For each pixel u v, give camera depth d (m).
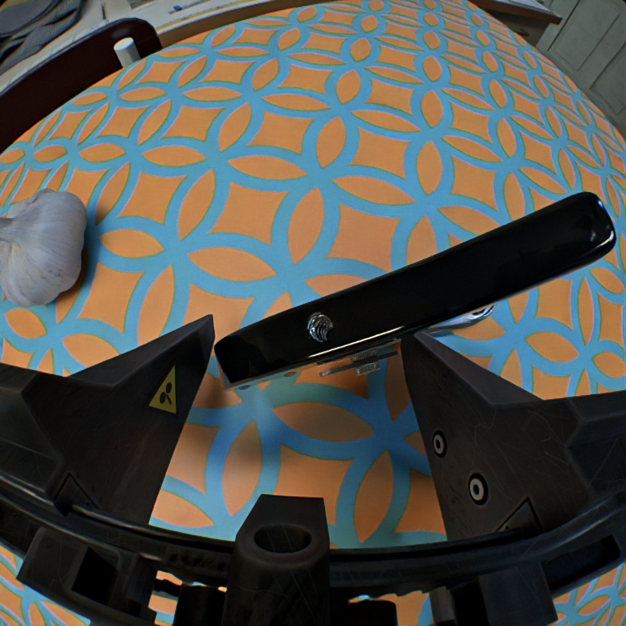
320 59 0.183
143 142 0.160
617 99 0.976
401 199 0.156
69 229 0.116
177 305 0.138
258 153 0.159
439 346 0.092
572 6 0.789
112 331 0.134
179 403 0.090
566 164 0.175
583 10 0.752
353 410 0.131
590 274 0.154
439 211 0.155
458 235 0.153
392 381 0.135
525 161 0.171
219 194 0.152
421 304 0.074
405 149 0.164
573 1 0.756
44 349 0.129
